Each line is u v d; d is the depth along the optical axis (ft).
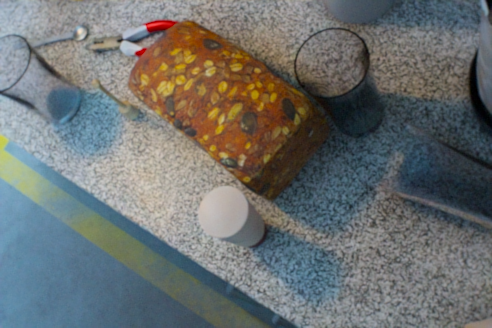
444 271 2.844
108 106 3.612
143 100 3.138
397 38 3.224
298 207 3.126
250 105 2.903
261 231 3.006
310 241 3.062
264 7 3.499
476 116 2.946
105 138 3.557
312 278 3.009
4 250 7.163
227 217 2.818
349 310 2.917
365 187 3.058
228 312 6.212
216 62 3.002
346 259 2.988
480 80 2.782
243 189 3.235
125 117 3.558
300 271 3.035
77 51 3.791
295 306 2.994
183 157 3.383
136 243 6.703
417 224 2.938
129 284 6.596
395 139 3.081
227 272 3.137
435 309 2.809
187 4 3.653
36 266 6.980
